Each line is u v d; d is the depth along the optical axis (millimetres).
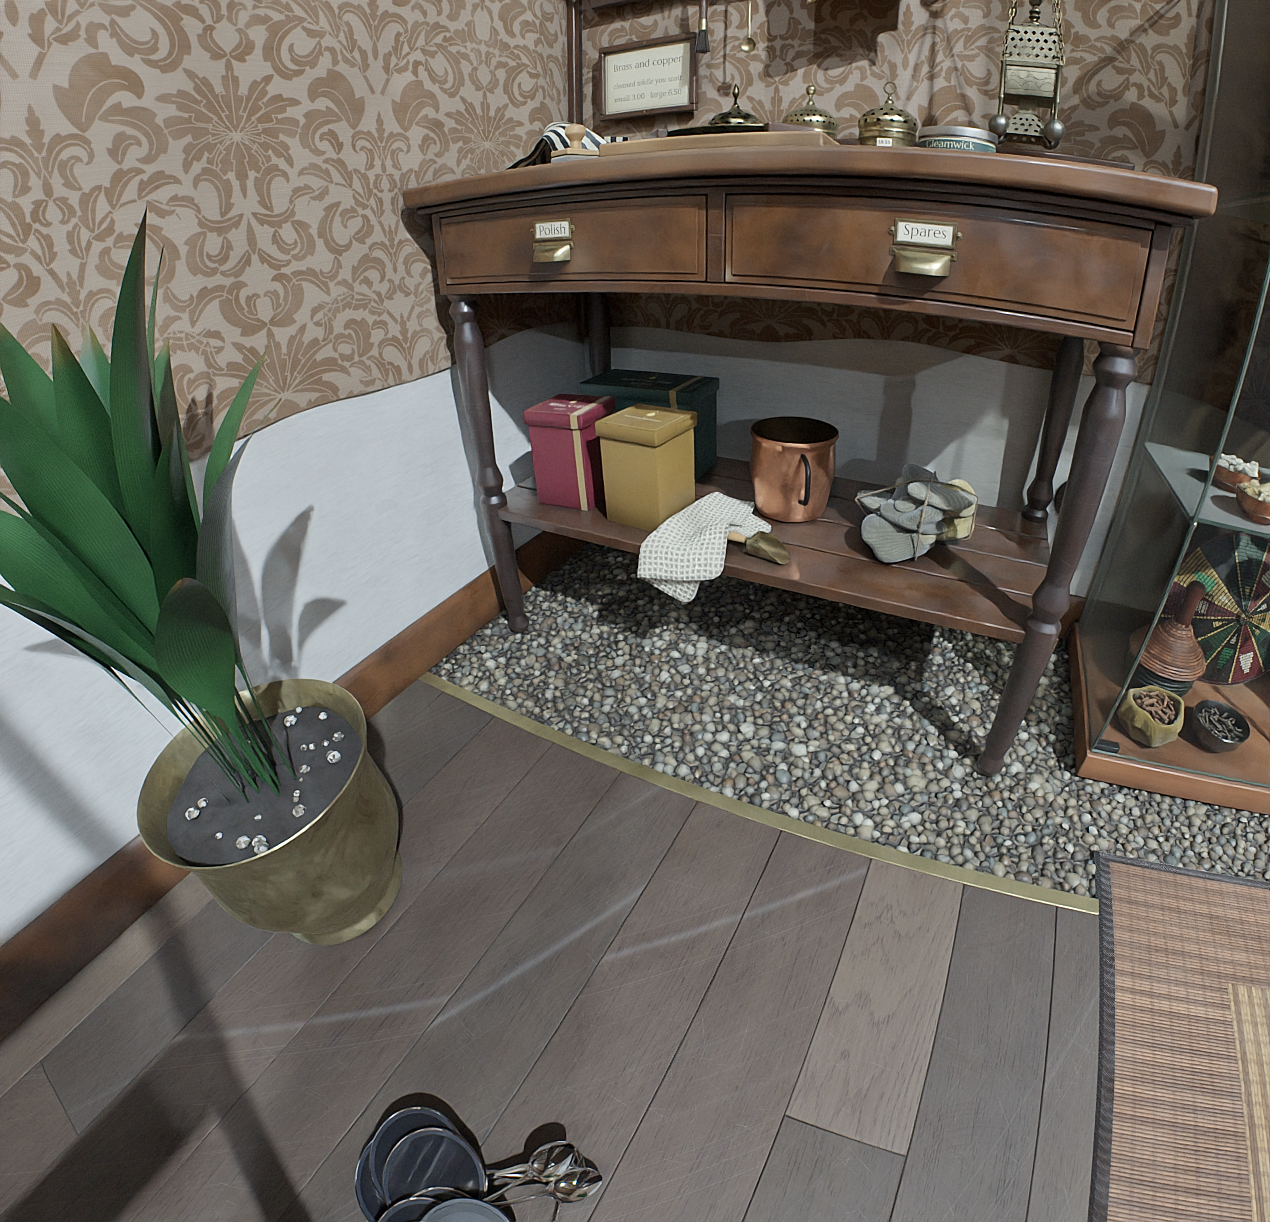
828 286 601
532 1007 525
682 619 1176
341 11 540
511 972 557
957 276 544
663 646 1099
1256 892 600
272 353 627
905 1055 493
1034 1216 342
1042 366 926
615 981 562
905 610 760
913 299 575
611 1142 413
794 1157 408
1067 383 857
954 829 754
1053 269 505
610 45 919
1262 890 600
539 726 902
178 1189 287
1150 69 646
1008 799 799
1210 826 718
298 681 609
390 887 612
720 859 712
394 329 799
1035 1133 408
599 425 862
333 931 540
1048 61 576
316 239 636
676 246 638
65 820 436
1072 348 833
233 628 422
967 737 910
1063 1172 372
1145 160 714
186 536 363
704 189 597
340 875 493
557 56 917
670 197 615
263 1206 300
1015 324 545
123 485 318
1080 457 586
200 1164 311
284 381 653
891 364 1031
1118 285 487
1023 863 696
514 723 903
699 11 788
